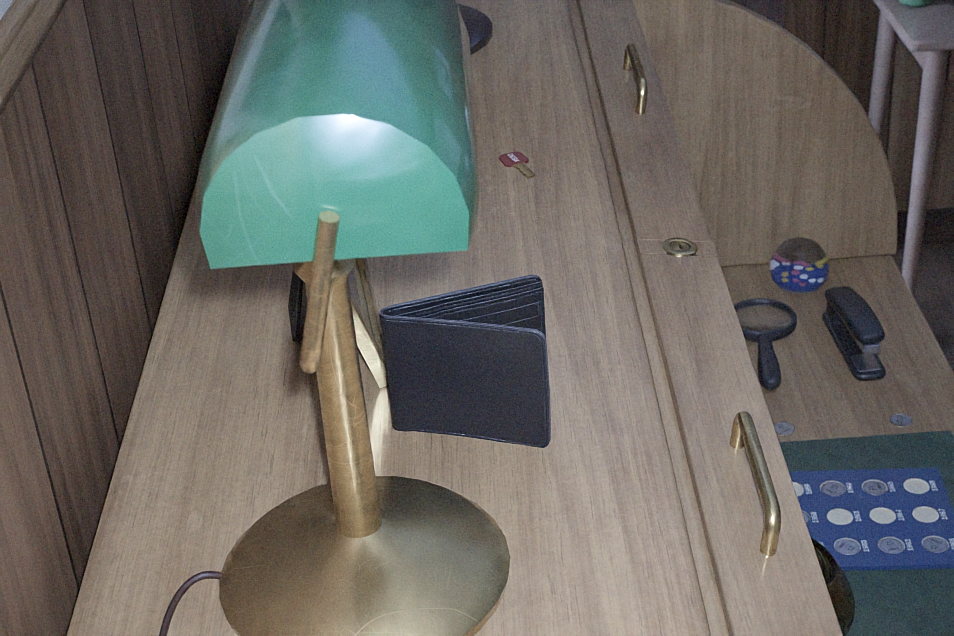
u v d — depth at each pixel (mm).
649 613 861
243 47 740
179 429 1045
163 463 1013
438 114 663
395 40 703
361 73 660
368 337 1049
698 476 1007
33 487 902
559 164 1354
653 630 850
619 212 1340
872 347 1751
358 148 634
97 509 1039
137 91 1253
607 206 1280
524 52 1581
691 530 971
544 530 929
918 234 3070
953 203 3533
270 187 638
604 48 1651
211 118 1590
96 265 1083
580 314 1138
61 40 1033
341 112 633
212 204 649
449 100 691
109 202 1133
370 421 1038
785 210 1967
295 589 862
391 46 695
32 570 889
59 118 1014
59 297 984
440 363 989
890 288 1937
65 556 957
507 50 1589
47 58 996
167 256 1324
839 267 1989
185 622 880
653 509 939
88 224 1069
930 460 1631
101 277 1094
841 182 1949
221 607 889
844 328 1850
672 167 1407
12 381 877
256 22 758
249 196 642
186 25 1488
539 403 982
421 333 981
